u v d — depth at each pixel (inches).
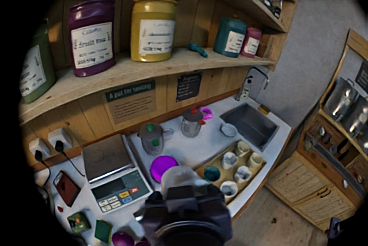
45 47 2.84
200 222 2.89
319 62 34.85
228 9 18.72
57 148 7.81
